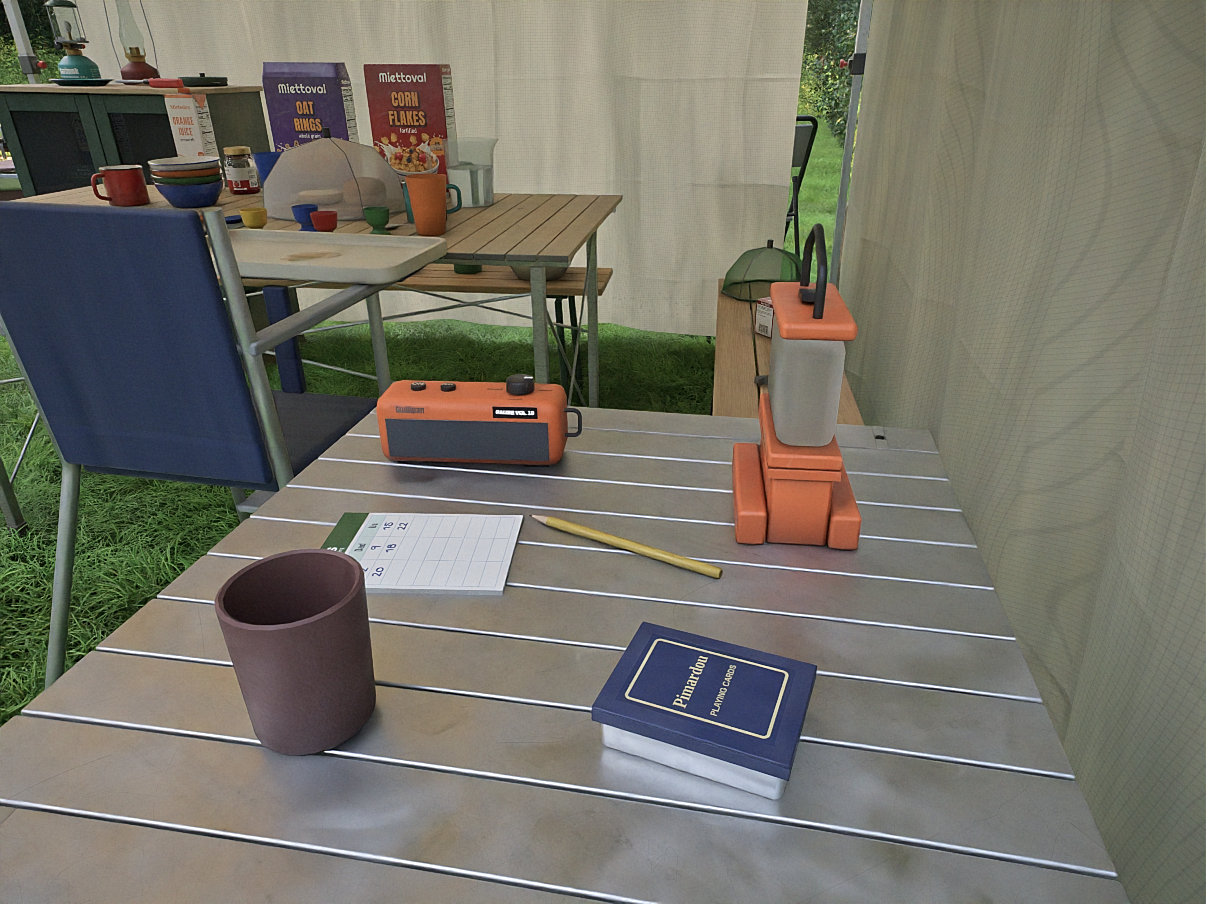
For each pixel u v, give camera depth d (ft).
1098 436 2.977
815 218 17.529
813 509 2.007
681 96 8.764
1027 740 1.470
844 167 8.870
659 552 1.985
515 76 8.962
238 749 1.466
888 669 1.638
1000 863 1.250
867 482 2.359
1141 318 2.713
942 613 1.801
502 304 10.204
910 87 5.828
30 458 7.252
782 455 1.945
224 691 1.600
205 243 2.796
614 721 1.407
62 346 3.132
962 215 4.597
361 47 9.112
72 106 8.242
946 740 1.469
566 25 8.741
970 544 2.056
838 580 1.916
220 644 1.729
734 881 1.222
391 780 1.397
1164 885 2.063
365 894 1.210
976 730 1.491
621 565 1.980
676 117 8.861
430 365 9.301
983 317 3.680
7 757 1.463
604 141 9.345
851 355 6.906
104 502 6.658
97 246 2.867
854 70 8.443
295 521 2.195
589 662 1.662
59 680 1.639
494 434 2.389
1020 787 1.377
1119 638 2.351
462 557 1.995
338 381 8.999
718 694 1.438
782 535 2.048
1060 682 3.373
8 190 11.857
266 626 1.311
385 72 6.201
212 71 9.533
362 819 1.327
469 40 8.886
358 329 10.735
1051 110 2.994
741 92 8.717
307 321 3.281
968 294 3.942
